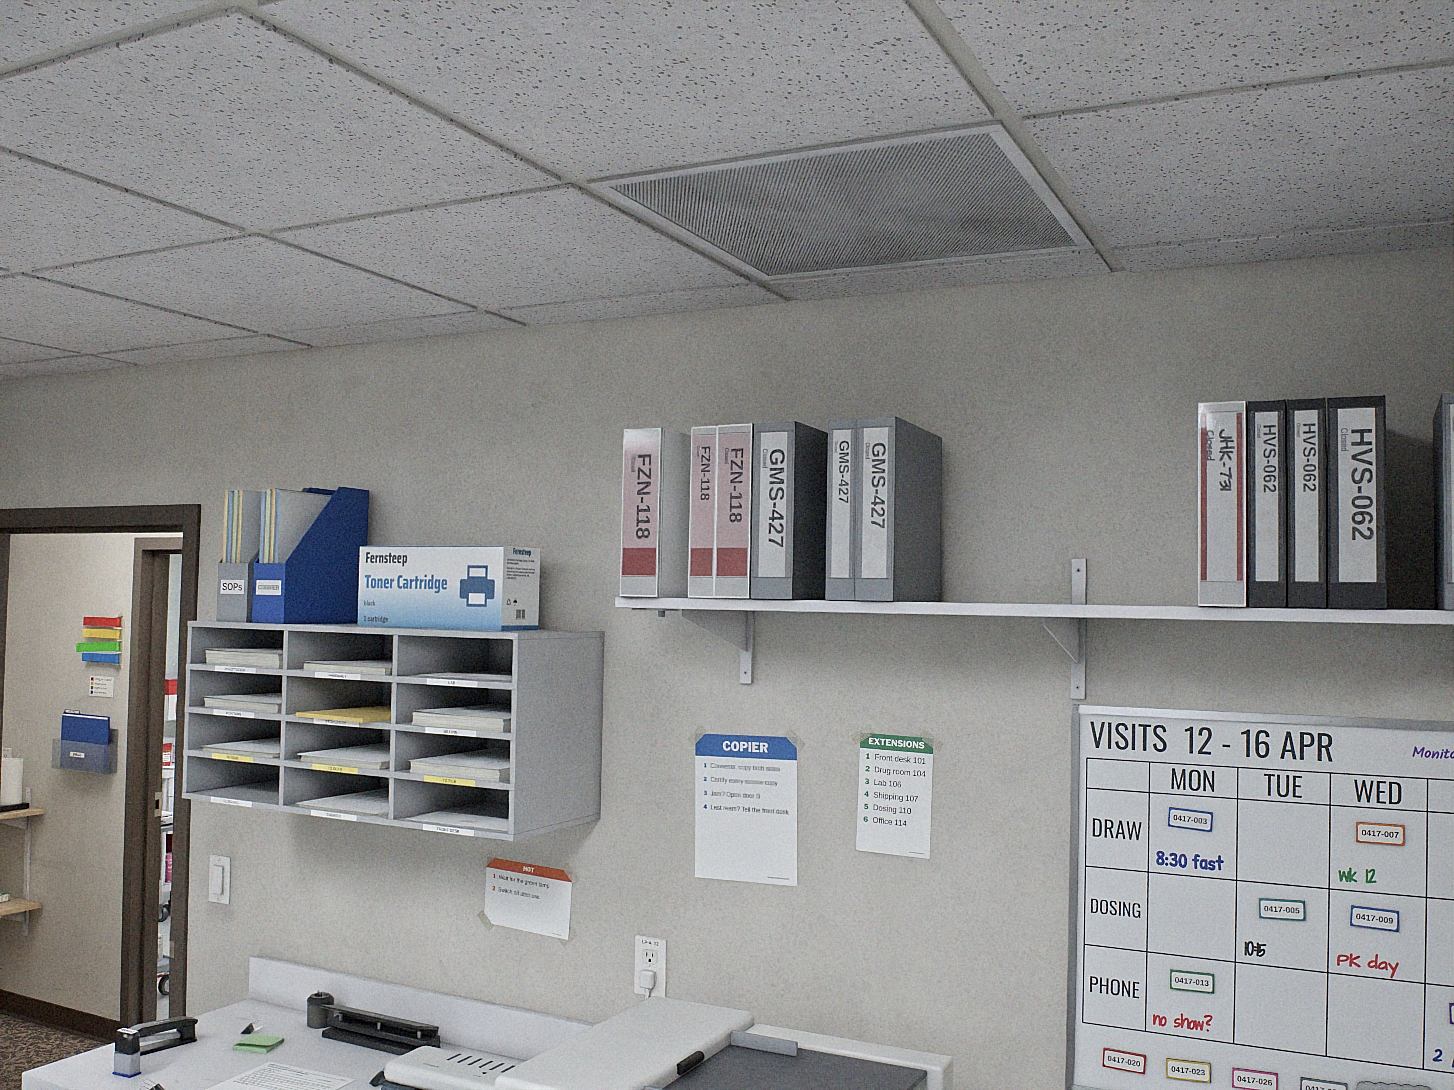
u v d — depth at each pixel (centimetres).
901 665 236.7
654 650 259.7
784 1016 243.0
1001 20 126.6
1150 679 217.1
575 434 270.9
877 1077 202.7
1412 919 196.5
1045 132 156.5
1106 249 209.8
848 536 210.1
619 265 224.0
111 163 172.9
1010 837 226.1
